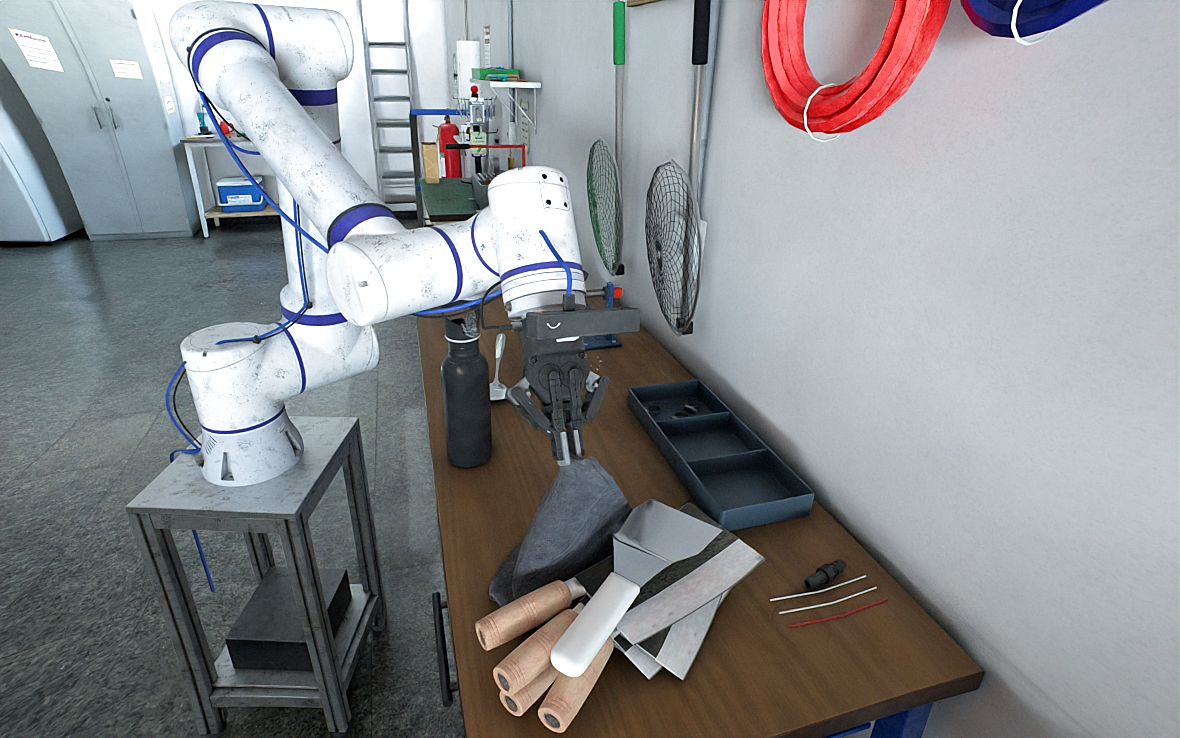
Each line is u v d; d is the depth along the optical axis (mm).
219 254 4918
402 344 3411
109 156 4981
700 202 1213
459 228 759
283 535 1149
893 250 750
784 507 856
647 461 989
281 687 1358
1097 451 543
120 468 2305
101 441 2466
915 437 745
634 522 733
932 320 704
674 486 932
